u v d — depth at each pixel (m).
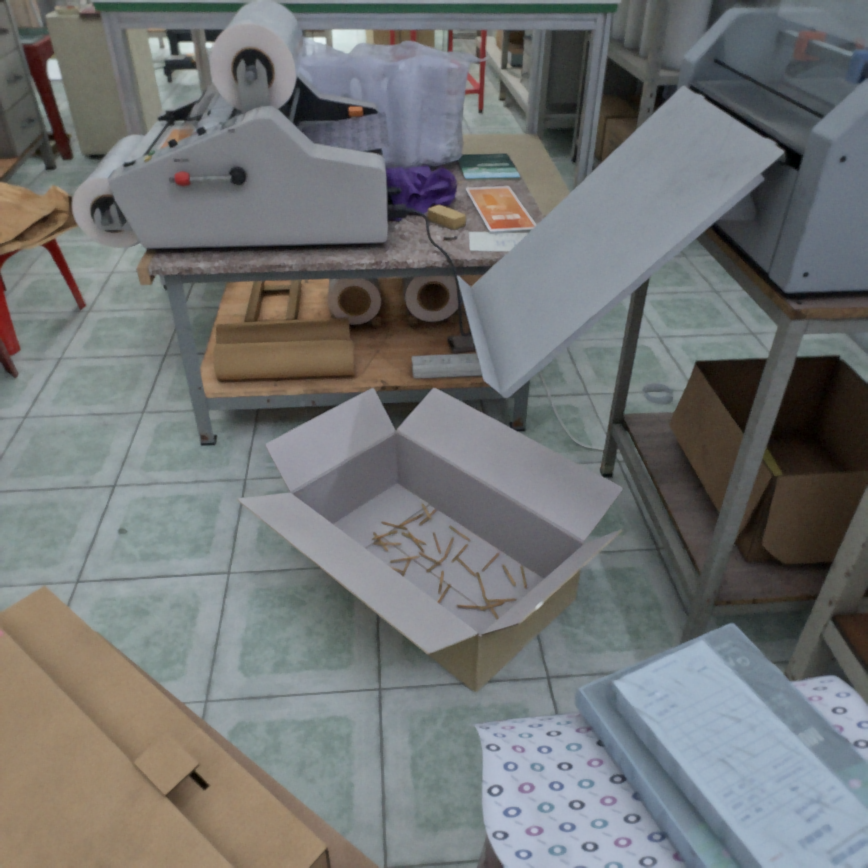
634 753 0.679
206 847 0.738
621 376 1.652
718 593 1.306
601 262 1.091
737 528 1.188
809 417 1.641
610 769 0.698
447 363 1.881
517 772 0.683
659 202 1.065
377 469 1.709
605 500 1.450
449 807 1.177
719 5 3.147
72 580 1.547
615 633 1.448
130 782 0.791
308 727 1.285
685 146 1.096
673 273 2.754
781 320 0.994
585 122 2.353
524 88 4.292
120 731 0.875
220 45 1.527
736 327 2.429
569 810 0.665
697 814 0.636
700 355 2.286
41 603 1.026
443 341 2.040
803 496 1.266
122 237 1.738
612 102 3.508
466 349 1.988
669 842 0.646
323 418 1.604
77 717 0.851
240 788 0.822
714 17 3.196
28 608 1.019
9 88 3.187
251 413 2.026
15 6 5.544
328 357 1.837
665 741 0.656
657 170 1.117
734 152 0.997
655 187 1.095
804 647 1.288
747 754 0.647
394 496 1.749
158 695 0.913
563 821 0.657
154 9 2.113
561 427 1.985
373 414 1.675
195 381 1.799
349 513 1.702
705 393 1.484
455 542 1.636
